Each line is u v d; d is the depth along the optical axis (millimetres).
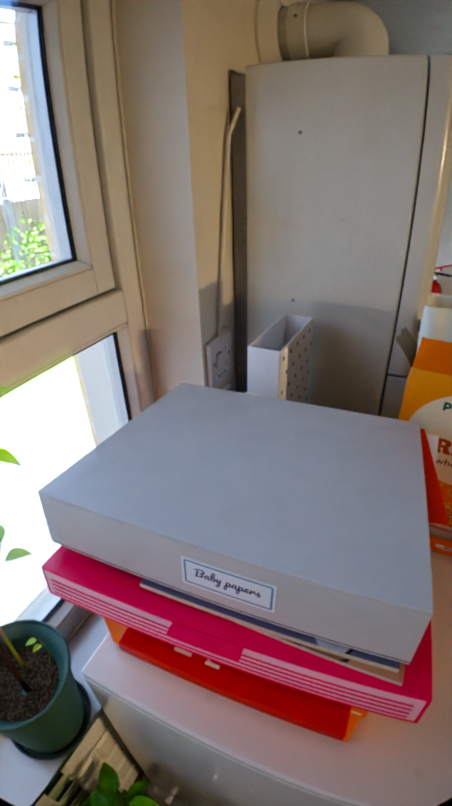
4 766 467
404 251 582
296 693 290
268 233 659
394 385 688
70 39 440
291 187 608
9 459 378
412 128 501
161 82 495
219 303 689
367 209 577
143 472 363
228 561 277
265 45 636
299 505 324
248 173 626
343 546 282
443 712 380
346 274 635
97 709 555
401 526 300
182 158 535
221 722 391
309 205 610
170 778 591
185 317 658
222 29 529
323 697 280
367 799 314
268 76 544
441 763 333
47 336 509
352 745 363
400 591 245
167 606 316
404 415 502
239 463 378
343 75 505
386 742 362
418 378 472
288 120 563
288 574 260
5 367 459
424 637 285
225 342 732
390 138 519
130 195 590
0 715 432
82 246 557
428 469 386
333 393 746
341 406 751
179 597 315
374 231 587
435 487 361
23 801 422
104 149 528
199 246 602
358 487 346
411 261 584
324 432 436
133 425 445
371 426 450
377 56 476
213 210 619
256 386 581
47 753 487
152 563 313
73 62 455
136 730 481
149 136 539
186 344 684
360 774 337
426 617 232
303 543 285
